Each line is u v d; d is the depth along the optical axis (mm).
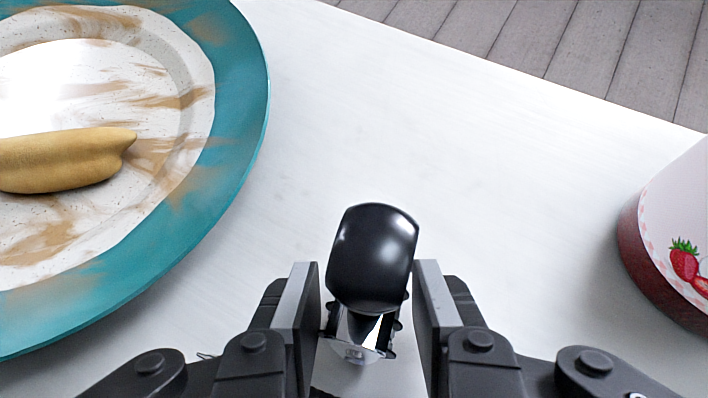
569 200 162
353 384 133
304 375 93
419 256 153
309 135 180
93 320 123
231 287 149
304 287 104
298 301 98
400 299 81
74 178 156
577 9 1072
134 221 147
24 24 199
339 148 177
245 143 155
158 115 178
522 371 78
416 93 190
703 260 116
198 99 175
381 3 1103
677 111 908
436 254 153
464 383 68
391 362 136
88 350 140
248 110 163
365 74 197
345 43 207
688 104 917
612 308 143
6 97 184
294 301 98
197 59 184
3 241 151
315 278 116
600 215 159
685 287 125
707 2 1069
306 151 176
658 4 1071
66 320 125
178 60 188
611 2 1080
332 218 161
